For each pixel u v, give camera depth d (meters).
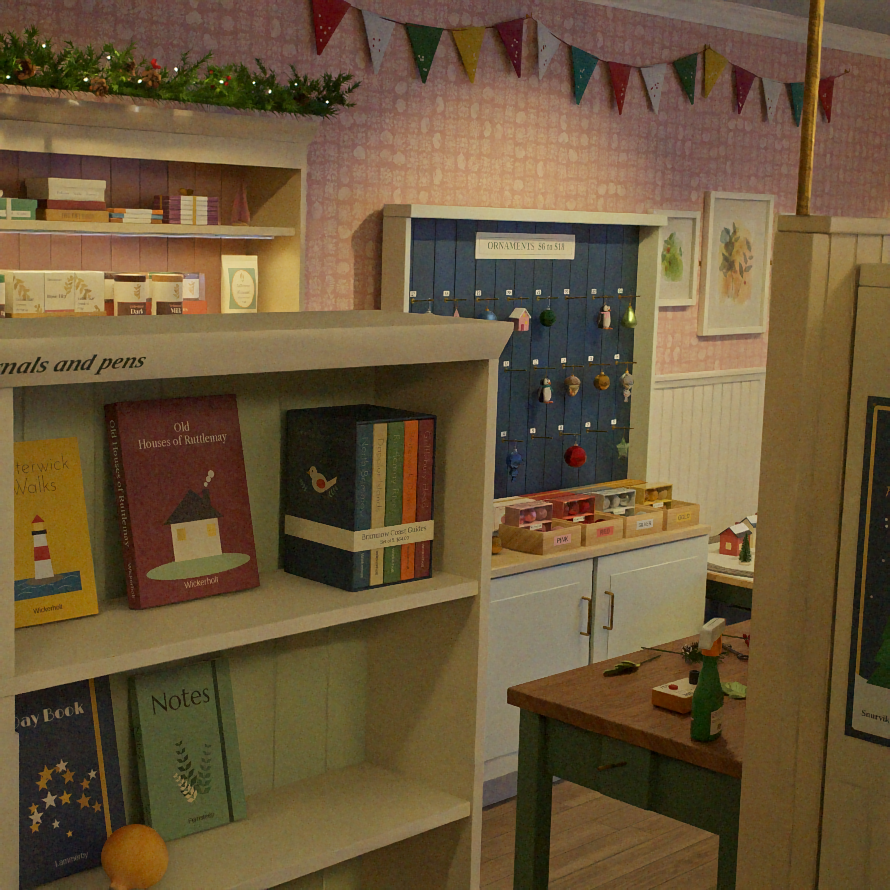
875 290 2.708
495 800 4.994
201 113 3.922
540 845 3.279
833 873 2.859
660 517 5.391
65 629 1.601
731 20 5.940
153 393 1.741
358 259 4.757
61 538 1.631
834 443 2.758
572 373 5.417
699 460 6.186
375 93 4.725
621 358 5.675
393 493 1.822
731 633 3.768
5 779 1.444
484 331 1.793
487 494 1.864
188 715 1.795
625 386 5.610
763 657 2.754
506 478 5.302
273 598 1.757
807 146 2.630
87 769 1.688
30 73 3.389
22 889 1.622
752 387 6.390
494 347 1.827
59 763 1.666
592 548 5.097
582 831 4.784
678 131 5.827
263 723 1.917
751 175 6.203
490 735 4.838
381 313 1.914
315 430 1.823
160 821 1.756
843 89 6.608
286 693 1.939
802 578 2.729
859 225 2.693
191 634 1.596
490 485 1.866
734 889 2.910
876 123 6.834
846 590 2.794
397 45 4.766
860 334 2.735
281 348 1.587
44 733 1.657
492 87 5.086
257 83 3.897
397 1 4.744
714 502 6.295
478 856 1.933
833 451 2.759
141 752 1.753
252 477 1.857
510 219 5.000
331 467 1.807
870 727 2.779
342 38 4.606
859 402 2.747
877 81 6.796
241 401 1.831
